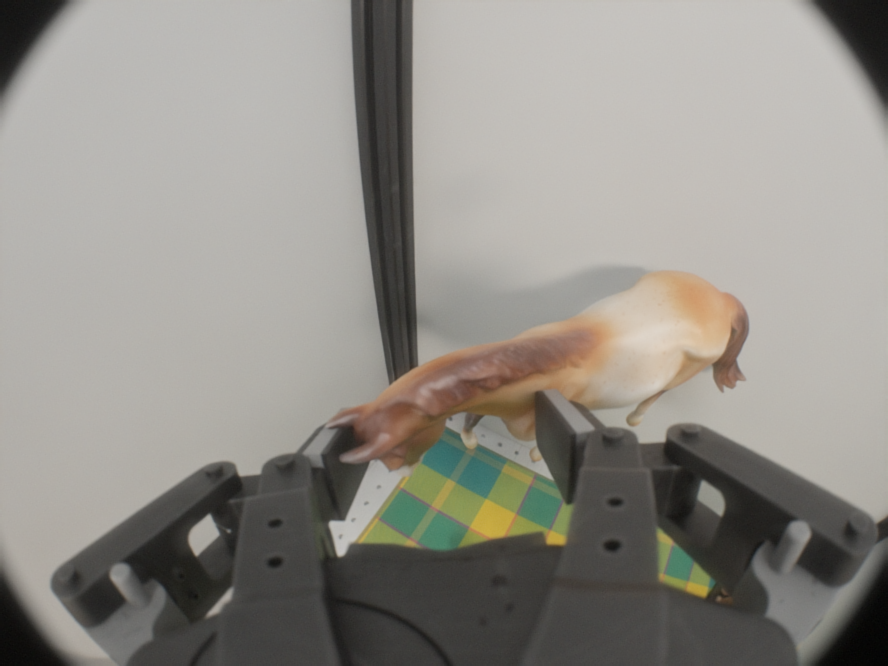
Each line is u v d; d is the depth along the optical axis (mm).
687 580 265
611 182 169
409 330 361
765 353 162
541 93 155
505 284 266
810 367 137
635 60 112
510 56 146
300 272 223
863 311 86
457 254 273
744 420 201
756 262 137
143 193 102
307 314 247
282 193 179
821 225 92
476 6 130
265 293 201
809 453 162
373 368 381
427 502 364
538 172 191
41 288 66
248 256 177
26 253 54
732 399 200
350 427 97
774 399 172
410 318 347
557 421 84
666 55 100
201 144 117
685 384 222
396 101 192
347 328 304
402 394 87
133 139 84
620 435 63
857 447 114
